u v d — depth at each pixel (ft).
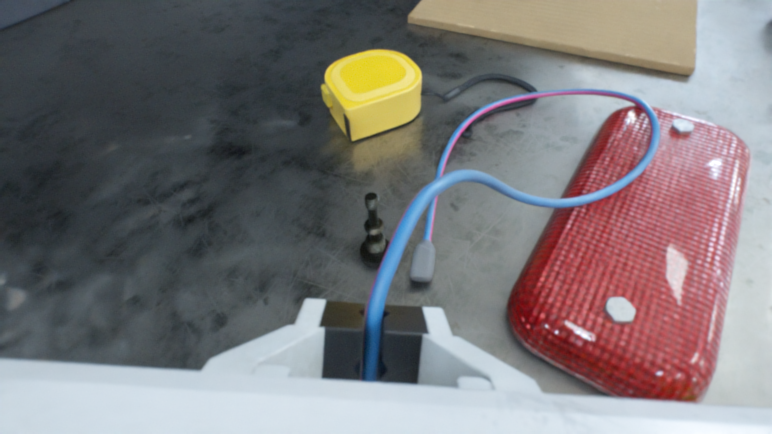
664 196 0.664
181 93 1.032
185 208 0.790
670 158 0.717
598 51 1.050
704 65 1.030
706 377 0.499
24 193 0.830
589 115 0.923
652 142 0.723
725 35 1.115
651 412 0.178
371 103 0.841
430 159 0.851
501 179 0.809
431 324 0.308
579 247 0.608
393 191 0.799
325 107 0.975
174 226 0.763
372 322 0.319
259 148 0.891
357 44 1.153
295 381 0.181
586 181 0.694
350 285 0.672
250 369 0.227
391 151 0.871
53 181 0.849
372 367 0.326
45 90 1.061
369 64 0.921
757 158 0.821
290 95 1.011
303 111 0.968
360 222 0.753
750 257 0.679
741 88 0.965
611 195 0.669
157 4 1.358
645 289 0.562
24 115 0.996
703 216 0.636
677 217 0.637
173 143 0.912
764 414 0.185
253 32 1.217
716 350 0.518
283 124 0.940
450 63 1.076
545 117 0.924
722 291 0.562
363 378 0.329
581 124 0.904
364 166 0.845
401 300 0.652
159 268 0.705
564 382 0.565
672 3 1.191
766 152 0.830
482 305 0.641
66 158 0.892
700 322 0.530
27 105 1.022
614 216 0.642
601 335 0.525
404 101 0.875
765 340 0.592
